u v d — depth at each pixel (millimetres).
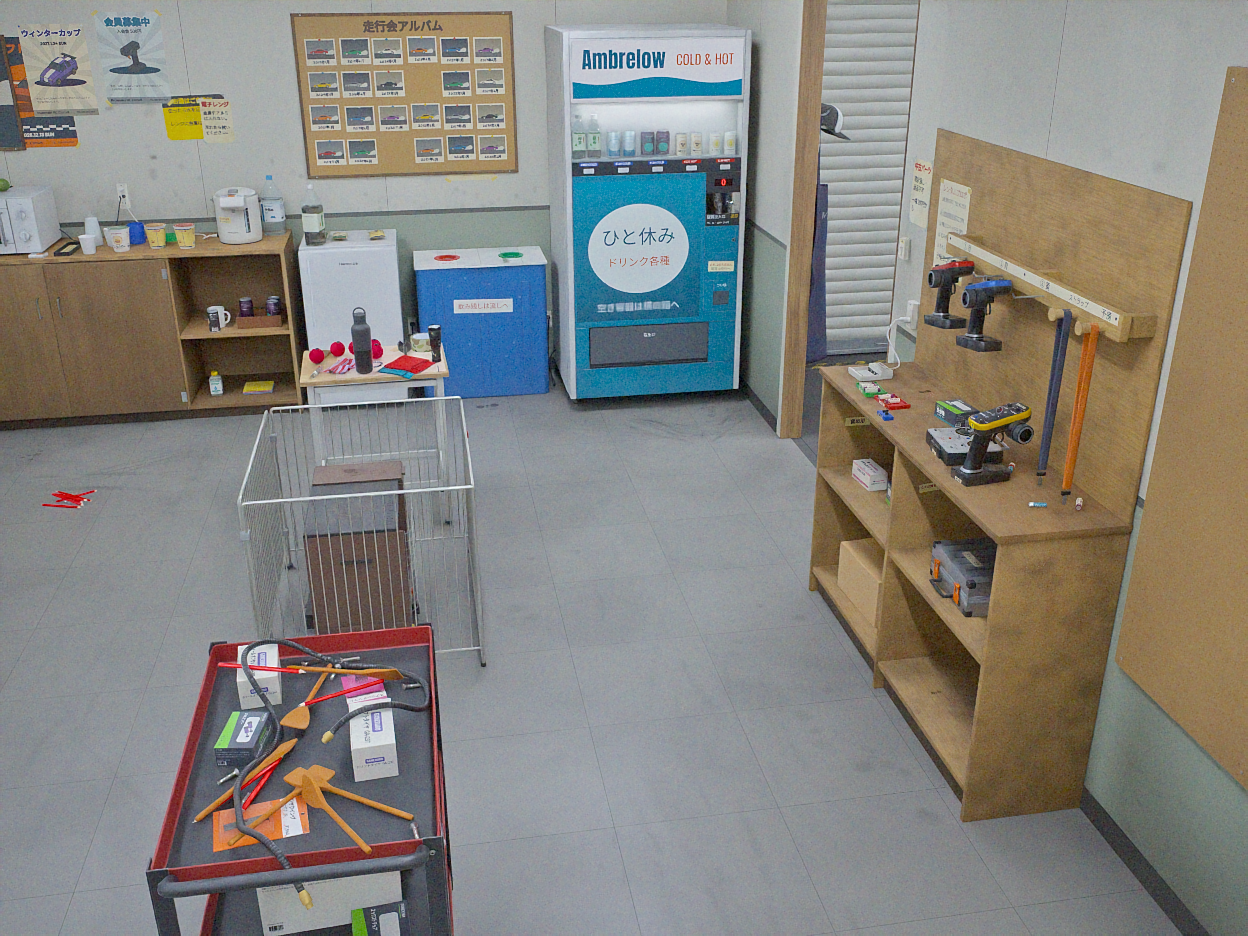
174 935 1818
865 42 6150
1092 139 2860
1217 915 2596
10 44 5519
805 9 4859
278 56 5739
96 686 3694
